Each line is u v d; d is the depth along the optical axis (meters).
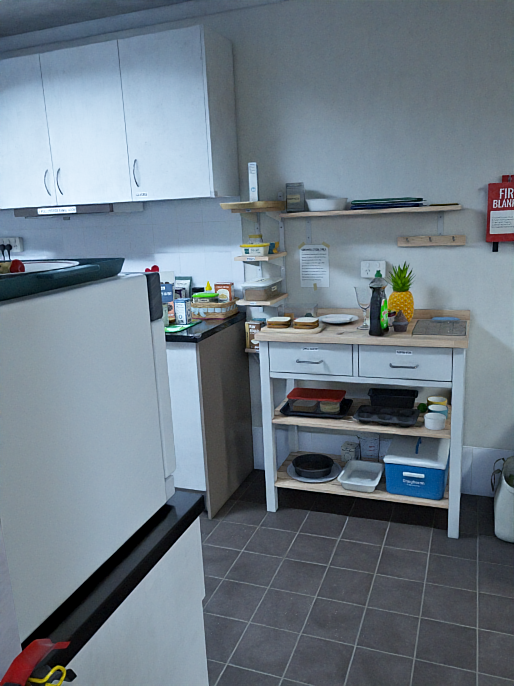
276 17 2.682
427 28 2.477
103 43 2.669
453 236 2.567
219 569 2.367
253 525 2.685
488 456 2.791
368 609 2.091
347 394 2.980
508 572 2.258
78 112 2.796
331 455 3.036
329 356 2.516
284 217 2.885
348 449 2.923
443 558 2.367
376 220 2.732
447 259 2.661
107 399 0.884
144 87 2.648
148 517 1.010
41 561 0.759
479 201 2.559
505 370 2.682
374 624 2.015
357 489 2.634
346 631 1.989
